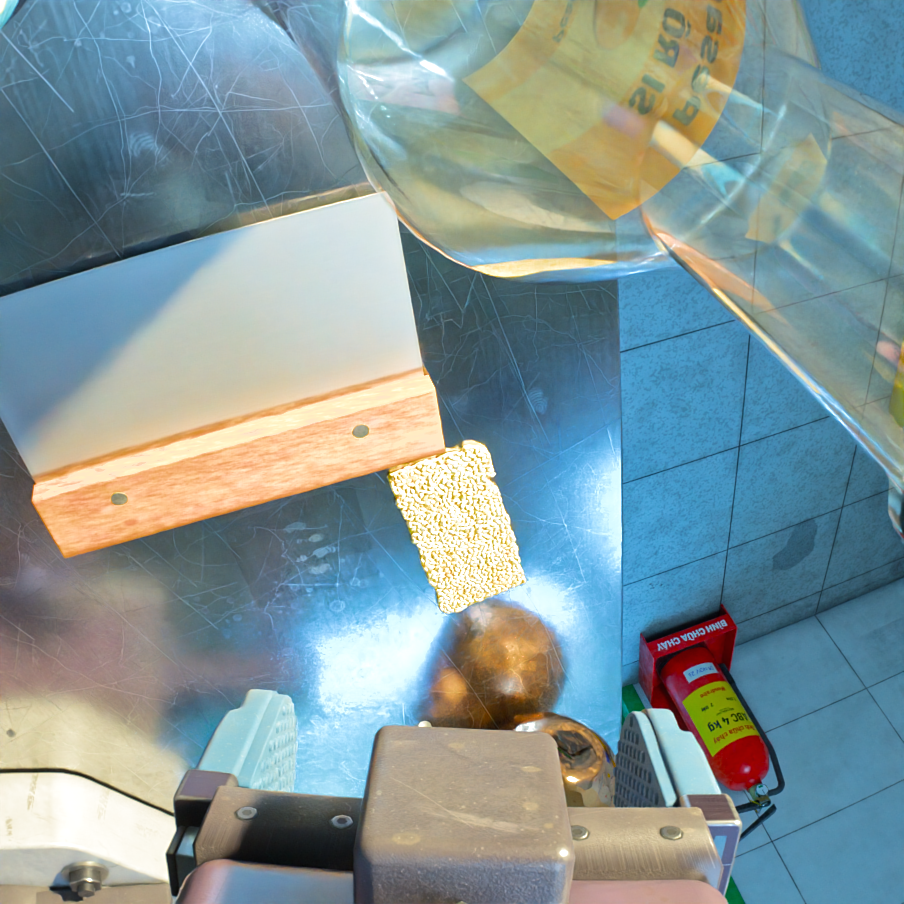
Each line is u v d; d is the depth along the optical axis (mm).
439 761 138
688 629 1932
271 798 159
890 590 2152
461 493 382
